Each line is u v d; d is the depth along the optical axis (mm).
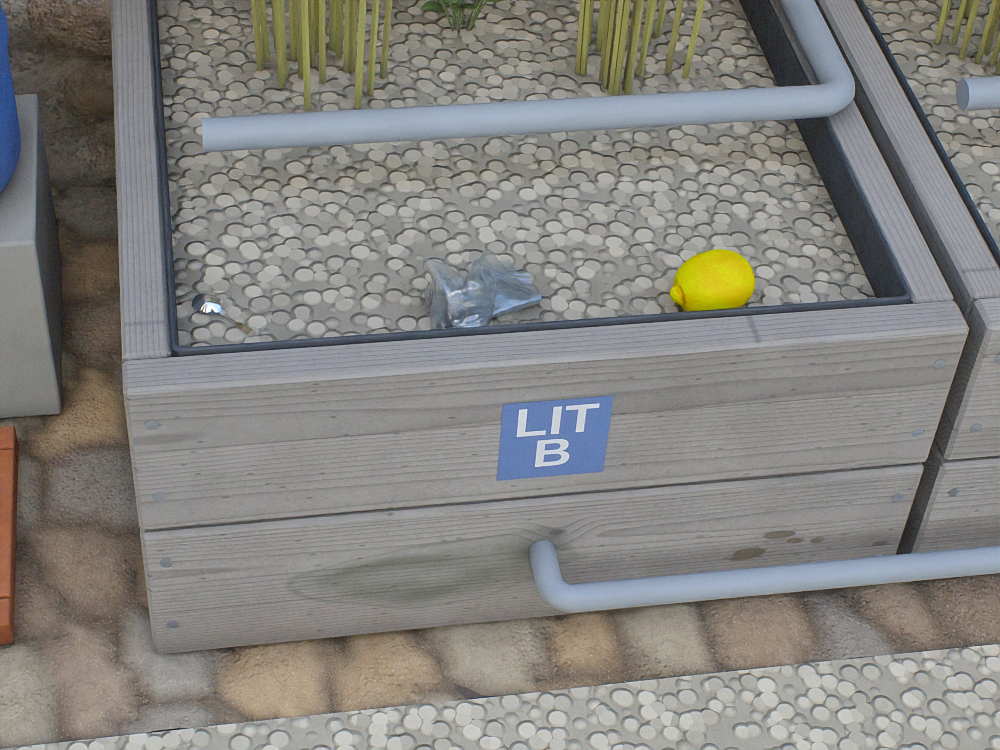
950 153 2298
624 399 1964
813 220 2187
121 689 2114
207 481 1945
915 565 2122
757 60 2419
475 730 2101
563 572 2156
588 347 1920
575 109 2146
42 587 2217
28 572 2232
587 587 2063
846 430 2061
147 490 1939
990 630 2249
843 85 2207
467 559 2109
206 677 2135
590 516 2092
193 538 2005
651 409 1983
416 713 2112
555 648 2196
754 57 2423
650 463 2045
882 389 2023
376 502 2014
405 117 2114
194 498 1960
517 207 2171
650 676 2176
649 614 2233
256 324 2000
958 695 2176
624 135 2284
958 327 1979
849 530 2192
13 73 2633
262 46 2332
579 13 2473
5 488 2260
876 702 2161
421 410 1924
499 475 2016
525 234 2136
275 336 1988
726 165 2253
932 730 2137
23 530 2279
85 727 2076
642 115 2160
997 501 2200
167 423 1874
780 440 2055
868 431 2069
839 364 1982
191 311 2009
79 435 2391
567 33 2437
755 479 2103
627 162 2245
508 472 2015
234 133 2083
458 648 2181
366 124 2107
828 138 2212
